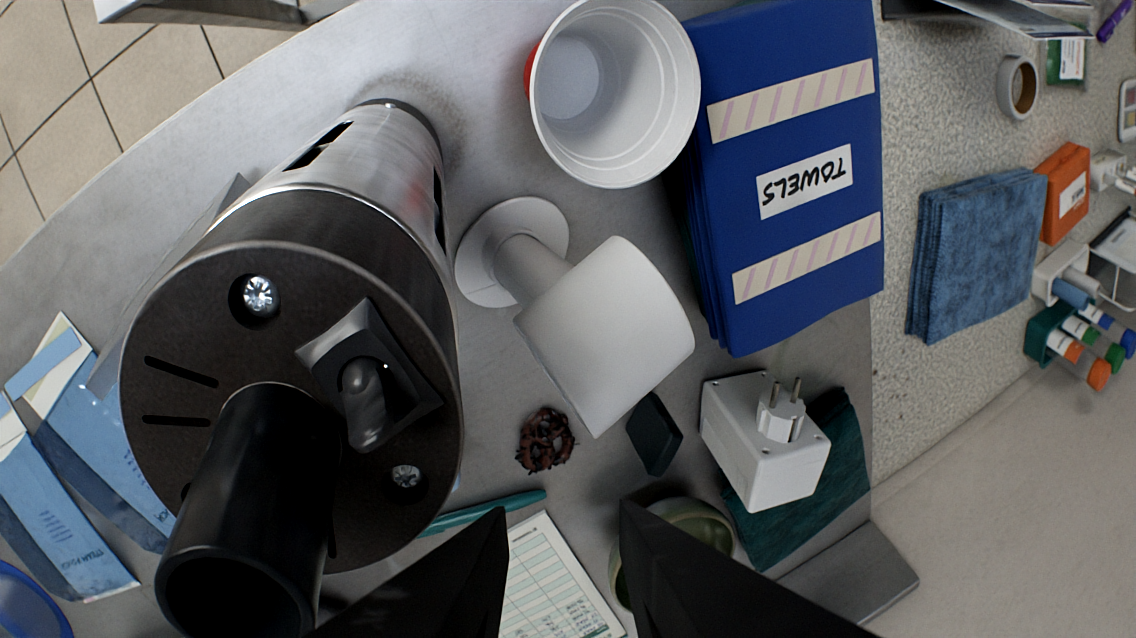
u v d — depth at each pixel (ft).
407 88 0.986
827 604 1.804
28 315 0.893
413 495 0.357
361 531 0.349
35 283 0.877
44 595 1.163
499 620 0.279
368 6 0.904
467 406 1.300
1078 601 1.371
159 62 2.972
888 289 1.699
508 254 1.026
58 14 2.527
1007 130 1.584
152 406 0.274
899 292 1.720
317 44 0.905
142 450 0.282
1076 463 1.756
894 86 1.400
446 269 0.437
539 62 0.719
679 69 0.793
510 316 1.237
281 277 0.270
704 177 0.949
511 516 1.475
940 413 2.079
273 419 0.265
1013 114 1.490
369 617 0.187
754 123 0.919
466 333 1.225
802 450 1.216
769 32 0.861
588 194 1.171
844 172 1.007
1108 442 1.731
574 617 1.707
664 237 1.259
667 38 0.769
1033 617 1.432
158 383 0.270
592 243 1.219
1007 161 1.639
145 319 0.254
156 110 3.092
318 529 0.246
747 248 1.022
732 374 1.478
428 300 0.338
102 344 0.984
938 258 1.548
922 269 1.642
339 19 0.899
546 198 1.150
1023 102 1.525
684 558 0.231
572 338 0.672
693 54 0.750
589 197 1.174
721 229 0.991
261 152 0.952
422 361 0.312
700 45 0.850
